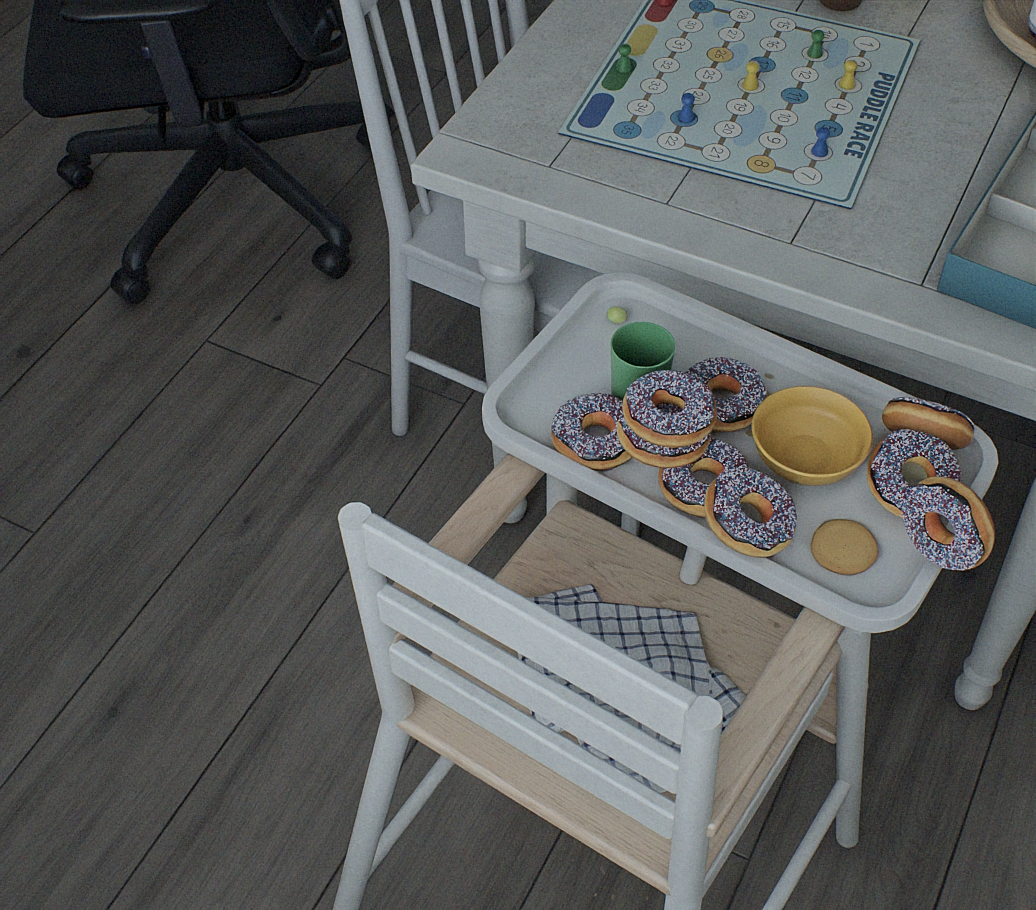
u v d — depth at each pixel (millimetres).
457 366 2517
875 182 1660
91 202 2818
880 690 2087
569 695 1158
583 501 2320
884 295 1538
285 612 2188
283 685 2105
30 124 2985
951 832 1942
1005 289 1489
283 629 2168
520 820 1963
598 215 1627
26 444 2412
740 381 1444
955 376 1623
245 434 2421
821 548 1332
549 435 1436
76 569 2244
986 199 1576
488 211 1774
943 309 1523
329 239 2620
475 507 1390
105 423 2441
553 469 1399
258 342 2561
